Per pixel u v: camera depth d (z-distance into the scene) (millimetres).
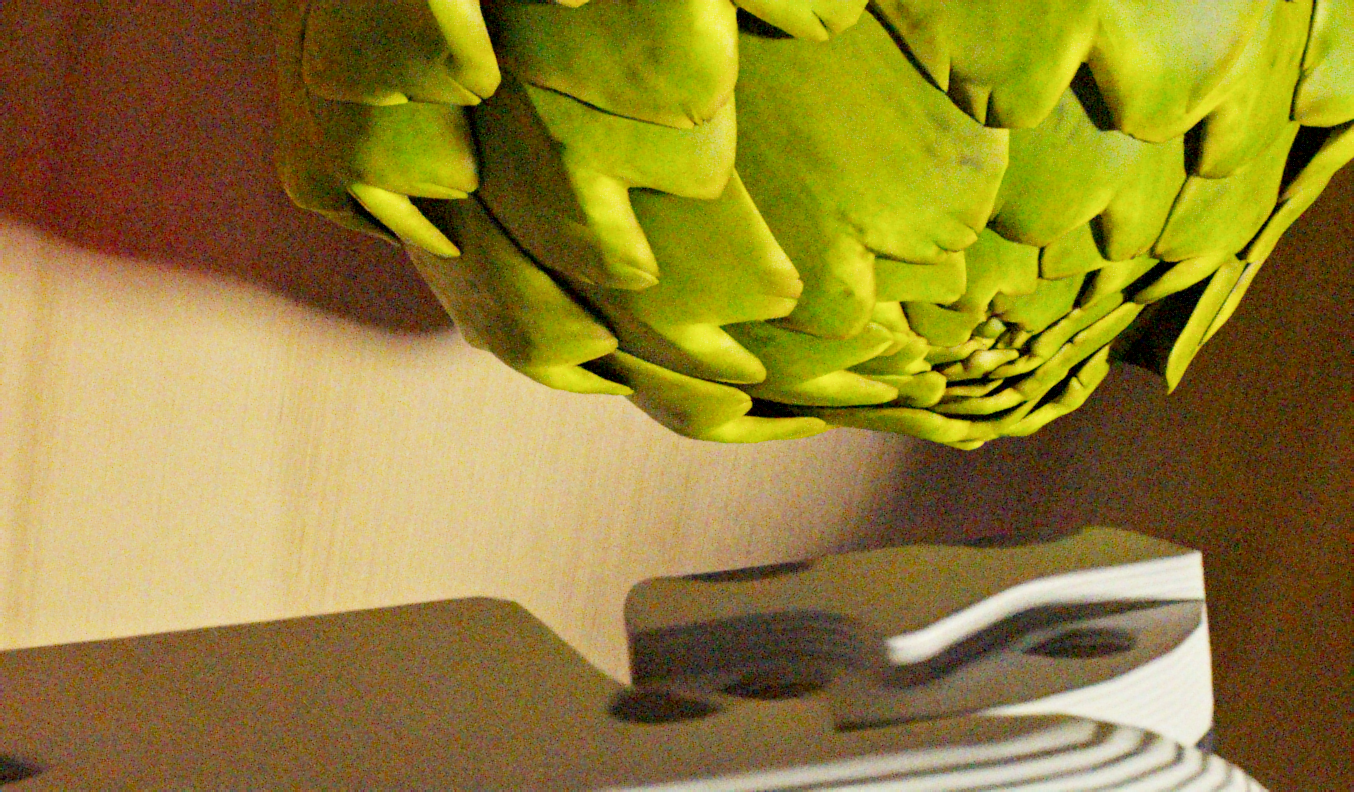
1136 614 54
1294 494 229
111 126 220
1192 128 129
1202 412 227
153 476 226
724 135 125
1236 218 137
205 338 224
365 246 223
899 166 124
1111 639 53
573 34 124
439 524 228
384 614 60
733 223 128
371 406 226
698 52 120
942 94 122
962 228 127
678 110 123
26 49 218
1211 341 226
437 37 127
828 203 124
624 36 122
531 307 144
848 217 125
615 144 125
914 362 141
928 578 56
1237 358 227
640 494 228
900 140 123
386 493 227
